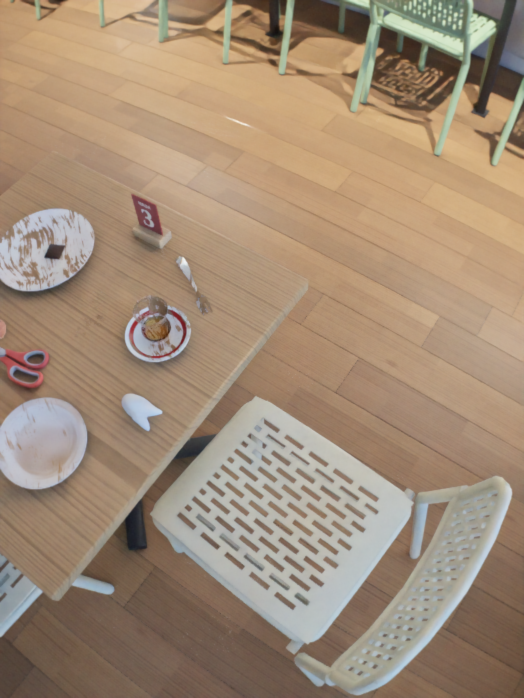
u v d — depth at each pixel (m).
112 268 1.108
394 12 1.951
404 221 2.131
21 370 0.992
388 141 2.361
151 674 1.389
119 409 0.959
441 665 1.375
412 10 1.886
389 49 2.734
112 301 1.069
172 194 2.231
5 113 2.575
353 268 2.025
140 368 0.997
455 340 1.870
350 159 2.306
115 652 1.419
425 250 2.060
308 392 1.793
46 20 3.040
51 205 1.202
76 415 0.937
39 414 0.947
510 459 1.658
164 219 1.166
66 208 1.195
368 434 1.718
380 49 2.733
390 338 1.881
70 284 1.092
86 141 2.423
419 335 1.883
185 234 1.144
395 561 1.526
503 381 1.789
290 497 1.185
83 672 1.389
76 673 1.387
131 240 1.141
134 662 1.405
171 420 0.947
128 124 2.467
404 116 2.448
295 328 1.909
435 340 1.872
